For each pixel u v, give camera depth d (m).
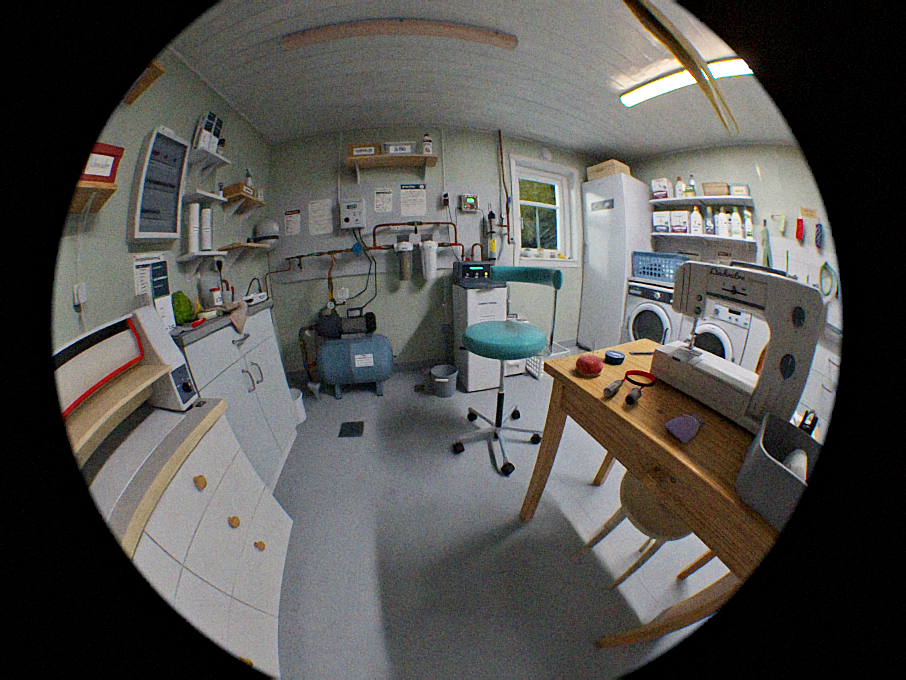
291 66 0.584
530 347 0.920
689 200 1.162
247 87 0.571
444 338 2.087
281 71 0.588
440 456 1.153
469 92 1.168
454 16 0.451
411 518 0.777
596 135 1.494
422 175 1.761
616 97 0.861
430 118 1.535
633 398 0.363
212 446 0.360
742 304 0.202
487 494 0.893
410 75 0.950
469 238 1.975
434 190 1.803
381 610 0.356
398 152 1.503
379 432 1.344
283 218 1.573
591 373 0.474
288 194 1.540
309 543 0.574
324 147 1.498
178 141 0.336
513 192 1.946
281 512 0.556
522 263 2.144
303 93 0.881
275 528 0.474
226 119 0.661
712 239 1.078
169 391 0.304
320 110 1.144
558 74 0.826
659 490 0.231
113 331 0.174
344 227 1.642
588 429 0.446
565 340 2.506
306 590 0.359
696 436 0.219
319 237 1.697
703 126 0.605
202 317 0.602
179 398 0.320
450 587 0.468
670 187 1.364
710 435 0.204
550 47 0.596
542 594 0.389
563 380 0.505
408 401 1.690
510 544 0.629
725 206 0.874
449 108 1.388
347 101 1.125
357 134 1.531
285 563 0.442
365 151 1.441
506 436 1.278
